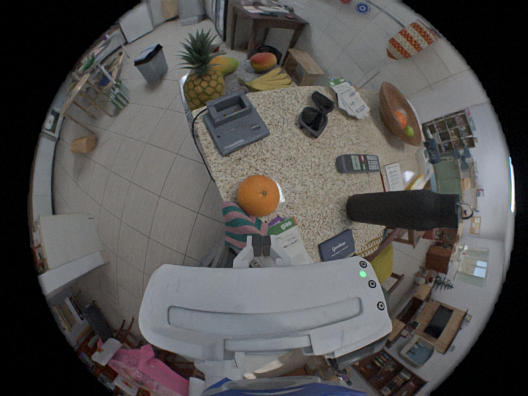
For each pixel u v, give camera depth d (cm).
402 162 40.1
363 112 32.1
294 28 63.6
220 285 9.5
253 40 72.3
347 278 9.9
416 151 44.2
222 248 67.7
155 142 104.2
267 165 28.9
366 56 48.9
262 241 14.6
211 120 24.2
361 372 106.0
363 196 28.0
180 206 113.0
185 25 84.7
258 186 21.5
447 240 176.4
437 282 148.2
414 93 39.2
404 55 23.2
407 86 40.4
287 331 7.1
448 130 138.5
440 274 168.9
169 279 9.2
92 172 81.3
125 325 88.2
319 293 9.1
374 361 104.9
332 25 44.4
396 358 90.9
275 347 5.3
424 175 42.6
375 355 114.1
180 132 109.9
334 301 8.5
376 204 23.4
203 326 6.9
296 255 30.1
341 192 33.0
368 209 25.4
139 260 102.4
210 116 23.8
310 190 31.1
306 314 8.0
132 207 100.7
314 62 85.0
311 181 31.1
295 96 30.0
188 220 114.9
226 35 89.8
